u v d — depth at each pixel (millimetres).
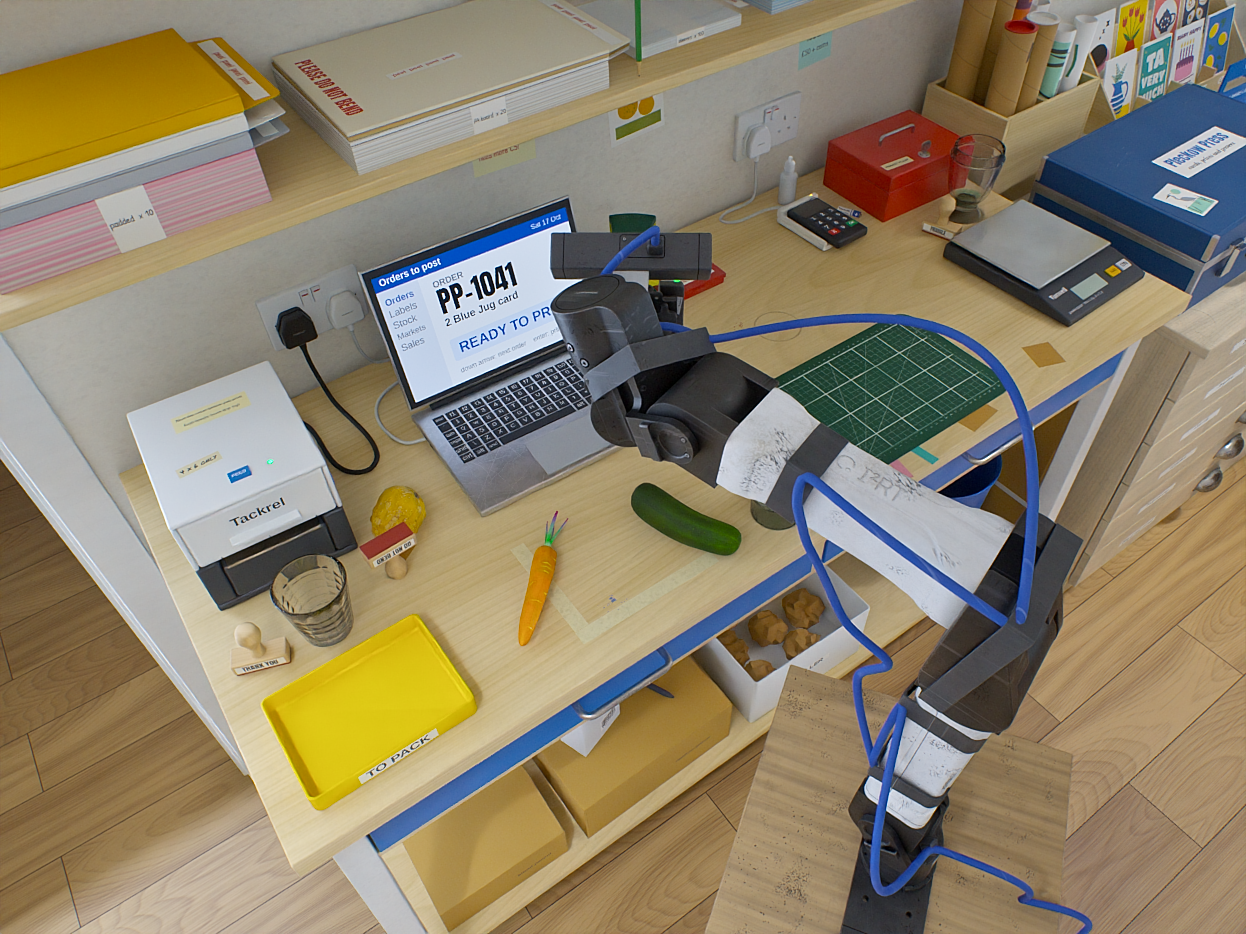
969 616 549
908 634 2104
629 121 1464
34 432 1182
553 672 1049
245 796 1893
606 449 1266
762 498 635
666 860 1780
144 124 848
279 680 1053
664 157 1553
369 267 1345
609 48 1087
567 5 1178
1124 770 1873
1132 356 1570
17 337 1117
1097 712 1960
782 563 1163
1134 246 1595
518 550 1168
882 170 1594
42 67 935
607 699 1175
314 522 1111
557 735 1152
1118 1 2068
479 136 1040
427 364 1303
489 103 1029
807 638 1793
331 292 1320
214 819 1862
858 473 598
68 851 1828
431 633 1089
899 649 2078
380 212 1303
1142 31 2054
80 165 836
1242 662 2029
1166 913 1689
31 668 2114
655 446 646
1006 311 1462
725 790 1870
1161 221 1536
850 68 1689
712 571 1137
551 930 1701
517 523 1199
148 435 1094
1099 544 1949
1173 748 1901
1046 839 908
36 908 1756
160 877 1788
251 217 940
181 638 1537
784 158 1729
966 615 550
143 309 1187
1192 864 1745
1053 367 1370
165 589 1456
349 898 1751
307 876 1781
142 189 879
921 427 1289
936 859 836
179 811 1876
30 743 1988
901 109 1845
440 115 1004
